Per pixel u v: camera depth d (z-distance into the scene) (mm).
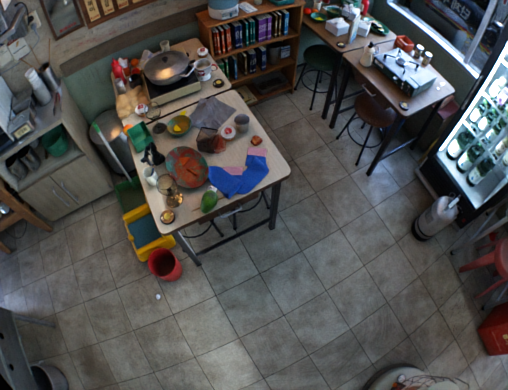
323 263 1804
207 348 1522
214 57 1824
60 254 1757
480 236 1475
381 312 1626
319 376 1432
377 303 1658
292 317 1632
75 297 1610
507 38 922
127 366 1412
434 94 1593
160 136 1387
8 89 1223
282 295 1702
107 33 1451
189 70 1521
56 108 1333
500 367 1257
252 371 1455
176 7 1572
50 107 1340
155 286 1704
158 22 1582
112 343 1481
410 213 1971
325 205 2005
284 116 2391
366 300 1673
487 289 1470
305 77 2637
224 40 1805
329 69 2077
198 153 1308
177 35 1749
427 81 1513
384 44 1826
